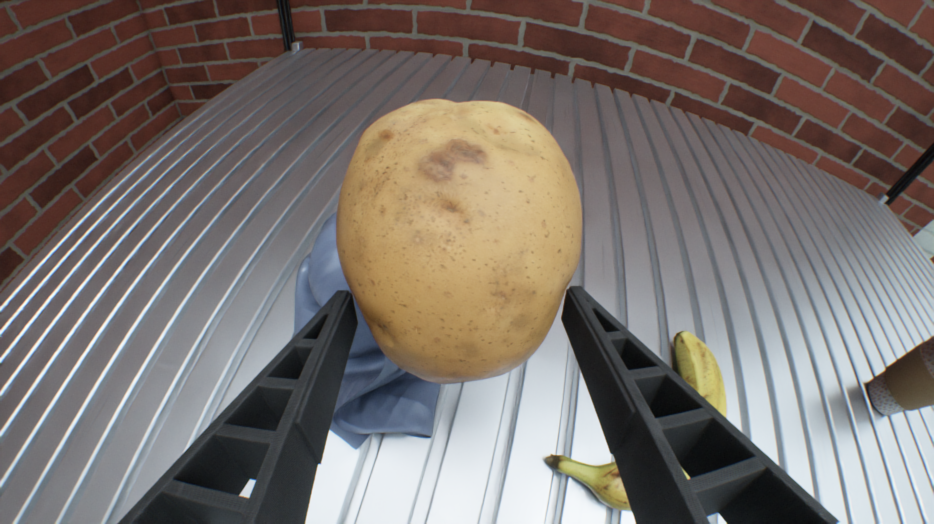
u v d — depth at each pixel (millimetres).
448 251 71
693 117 547
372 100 458
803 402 209
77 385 171
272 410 71
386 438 192
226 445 55
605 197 353
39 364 172
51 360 177
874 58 370
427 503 179
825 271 317
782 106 523
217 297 241
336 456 181
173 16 624
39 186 489
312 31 650
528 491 177
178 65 746
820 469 170
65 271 234
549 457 185
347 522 166
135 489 140
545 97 503
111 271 242
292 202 316
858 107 447
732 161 457
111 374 190
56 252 247
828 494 157
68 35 450
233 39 676
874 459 168
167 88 802
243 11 616
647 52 552
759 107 547
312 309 223
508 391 230
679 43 517
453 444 193
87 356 191
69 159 553
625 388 69
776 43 442
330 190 329
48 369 174
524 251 74
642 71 584
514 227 72
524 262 74
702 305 271
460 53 649
